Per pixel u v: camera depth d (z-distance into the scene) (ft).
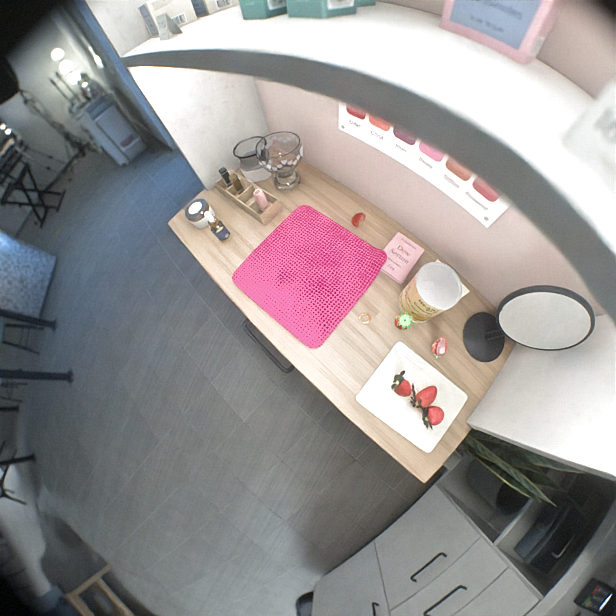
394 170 1.183
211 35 0.309
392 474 3.476
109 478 3.430
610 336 0.594
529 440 0.714
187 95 0.944
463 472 3.125
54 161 5.617
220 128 1.329
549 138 0.167
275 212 1.579
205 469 3.558
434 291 1.094
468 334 1.351
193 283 4.384
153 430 3.726
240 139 1.542
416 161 1.008
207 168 1.533
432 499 2.812
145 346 4.124
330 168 1.592
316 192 1.657
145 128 5.823
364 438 3.647
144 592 2.609
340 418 3.740
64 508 3.074
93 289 4.532
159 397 3.880
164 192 5.086
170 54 0.339
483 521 2.561
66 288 4.625
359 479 3.481
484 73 0.206
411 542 2.319
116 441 3.652
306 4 0.254
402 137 0.937
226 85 1.067
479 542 1.578
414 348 1.376
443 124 0.201
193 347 4.086
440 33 0.264
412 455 1.231
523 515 1.497
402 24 0.274
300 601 2.789
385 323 1.416
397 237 1.497
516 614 0.633
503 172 0.194
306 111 1.197
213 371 3.975
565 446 0.530
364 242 1.532
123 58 0.468
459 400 1.279
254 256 1.536
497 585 0.996
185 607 2.595
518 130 0.167
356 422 1.293
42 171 5.334
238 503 3.402
